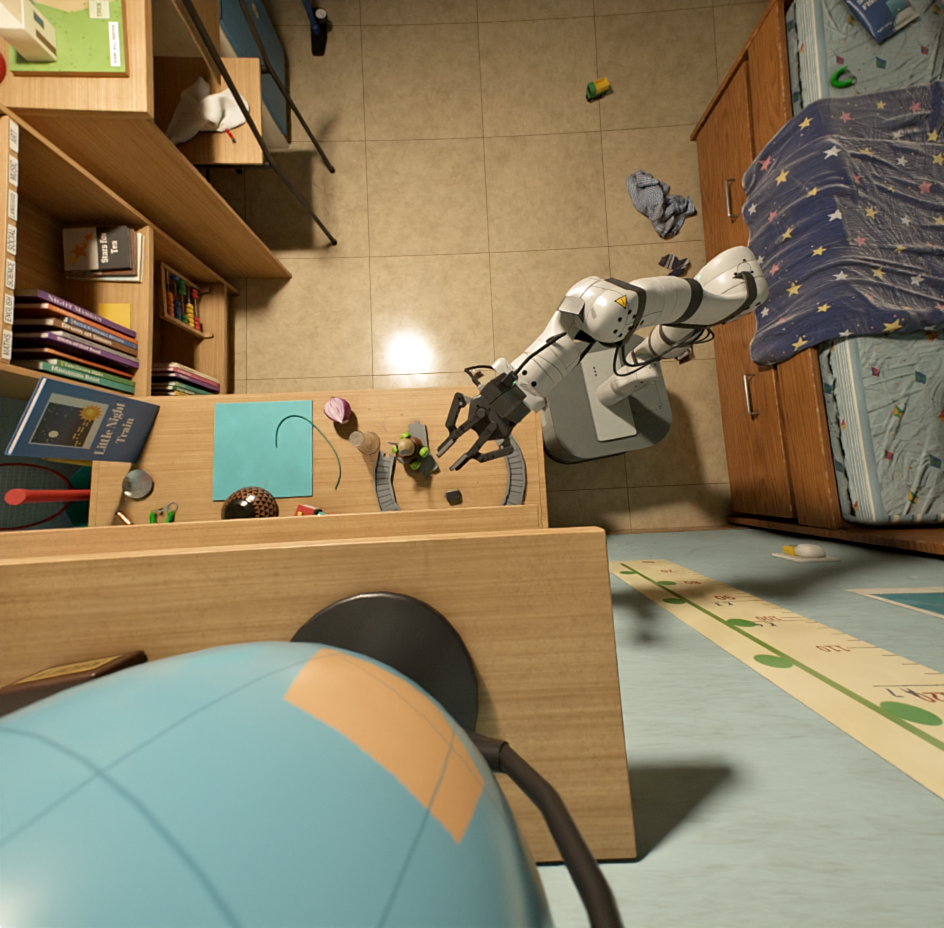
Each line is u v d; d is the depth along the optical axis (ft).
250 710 0.246
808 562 3.013
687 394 5.375
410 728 0.290
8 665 0.774
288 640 0.780
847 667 1.419
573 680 0.774
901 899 0.689
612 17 5.986
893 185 3.748
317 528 1.770
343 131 5.776
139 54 3.228
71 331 3.355
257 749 0.221
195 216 4.319
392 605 0.757
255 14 5.010
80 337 3.472
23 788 0.191
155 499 3.239
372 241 5.599
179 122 4.210
